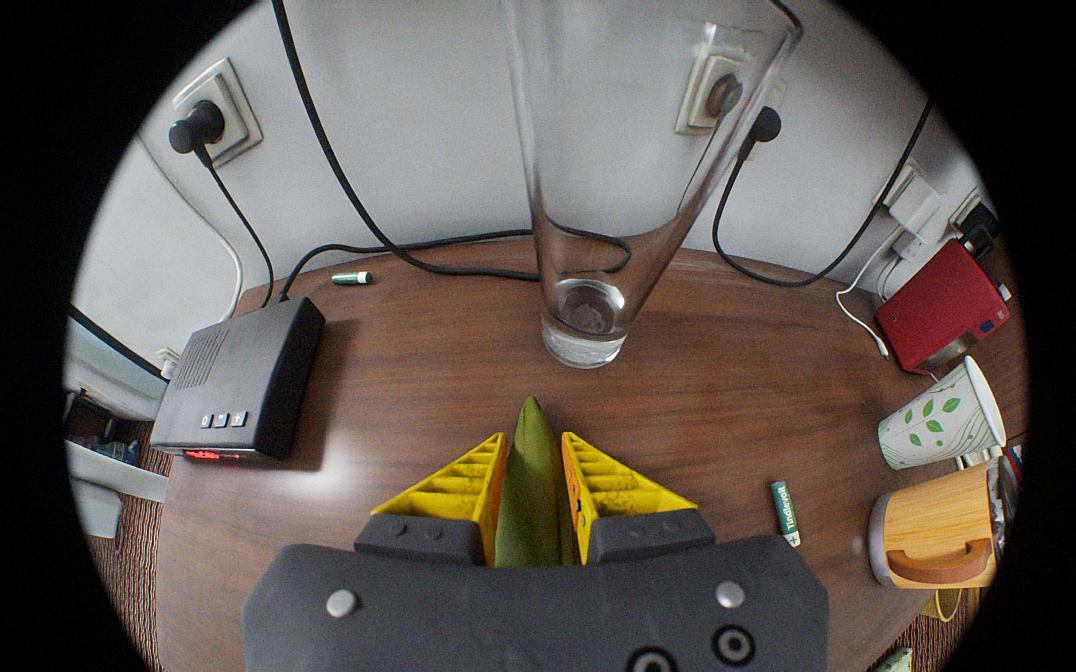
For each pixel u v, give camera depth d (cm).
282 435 13.4
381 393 16.6
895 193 13.7
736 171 16.1
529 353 18.3
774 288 23.4
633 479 9.3
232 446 10.9
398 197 20.5
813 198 19.3
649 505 8.4
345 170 16.8
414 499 7.9
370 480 14.1
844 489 14.1
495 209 23.4
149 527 40.6
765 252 27.3
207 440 10.7
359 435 15.3
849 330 22.0
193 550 9.9
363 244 24.2
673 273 22.8
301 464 14.1
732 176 16.6
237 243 18.7
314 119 9.2
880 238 20.8
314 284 21.6
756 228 24.4
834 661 8.4
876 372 19.5
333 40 7.4
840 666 8.0
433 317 19.5
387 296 20.5
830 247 24.6
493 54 11.2
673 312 20.5
